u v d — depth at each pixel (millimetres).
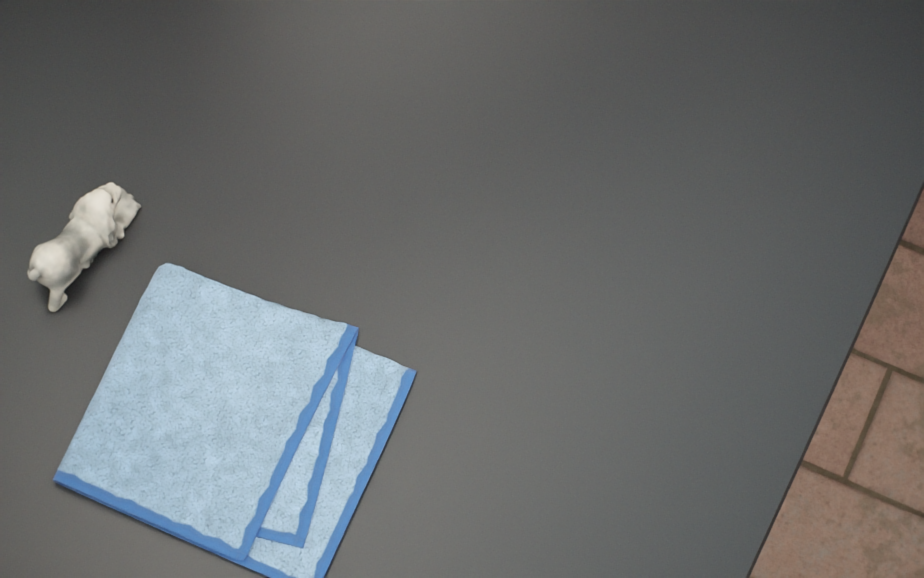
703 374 1032
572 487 1014
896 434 1838
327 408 1018
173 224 1053
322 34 1086
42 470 1013
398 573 1000
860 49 1087
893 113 1076
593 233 1054
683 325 1040
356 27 1087
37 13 1088
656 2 1094
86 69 1078
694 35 1088
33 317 1037
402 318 1039
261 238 1051
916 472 1828
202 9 1090
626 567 1002
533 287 1045
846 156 1068
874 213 1059
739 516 1010
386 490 1012
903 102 1078
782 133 1072
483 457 1018
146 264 1046
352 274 1046
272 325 1028
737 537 1007
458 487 1013
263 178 1061
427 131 1070
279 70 1079
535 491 1013
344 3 1091
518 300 1043
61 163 1062
